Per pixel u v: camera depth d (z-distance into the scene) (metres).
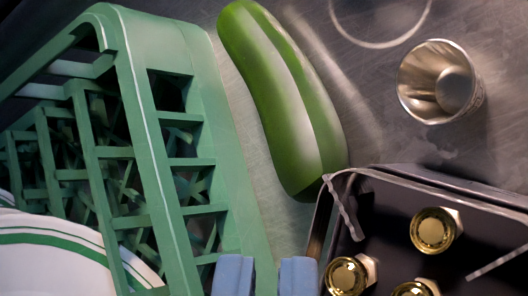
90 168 0.387
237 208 0.389
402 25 0.350
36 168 0.531
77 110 0.398
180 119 0.380
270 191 0.403
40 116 0.430
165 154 0.353
